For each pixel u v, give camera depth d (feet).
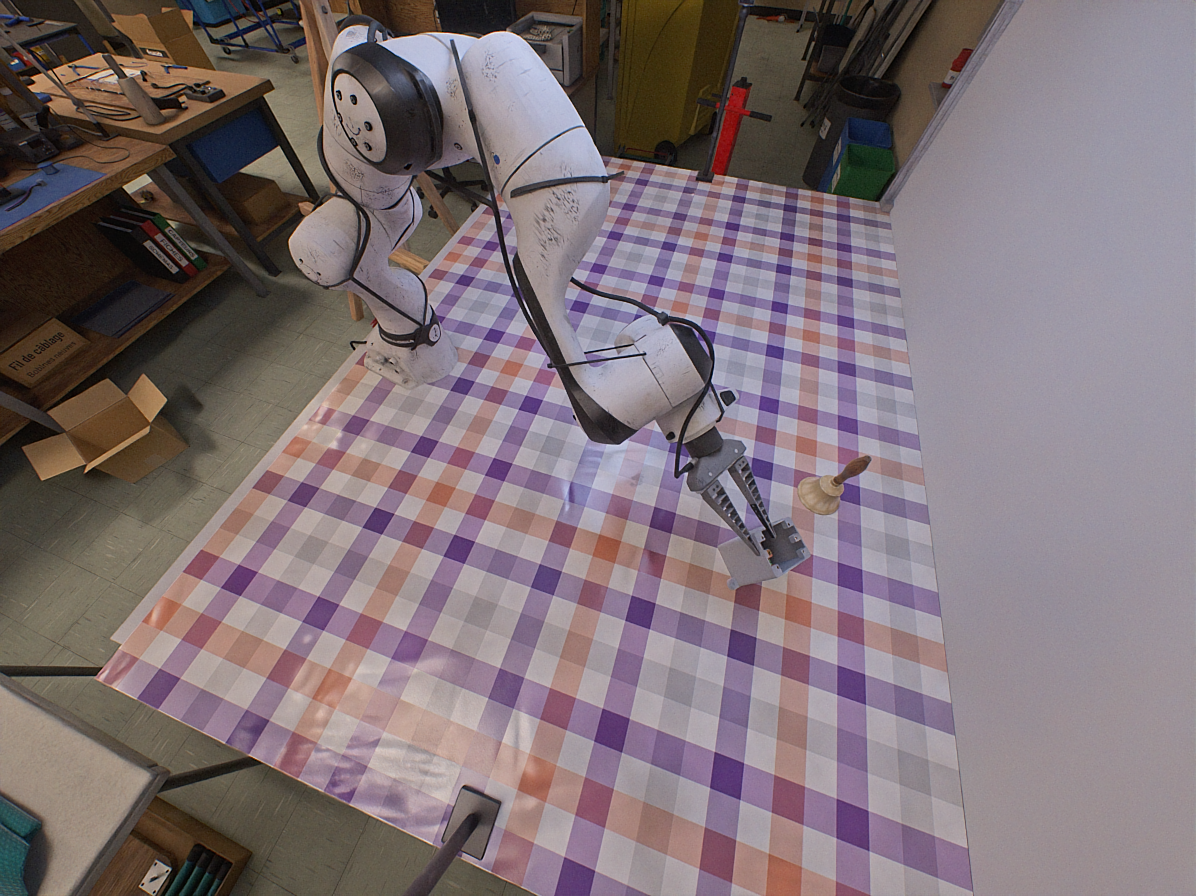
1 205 4.882
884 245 3.987
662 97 9.384
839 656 2.088
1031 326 2.135
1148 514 1.423
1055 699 1.546
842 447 2.754
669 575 2.298
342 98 1.188
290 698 1.972
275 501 2.514
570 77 7.128
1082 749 1.419
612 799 1.785
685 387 1.510
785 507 2.520
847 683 2.024
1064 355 1.906
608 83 12.529
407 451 2.710
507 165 1.220
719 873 1.663
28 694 2.423
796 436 2.797
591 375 1.546
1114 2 2.157
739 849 1.702
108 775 2.170
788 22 17.465
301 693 1.983
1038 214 2.293
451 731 1.909
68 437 5.367
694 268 3.766
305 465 2.648
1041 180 2.338
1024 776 1.575
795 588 2.265
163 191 8.018
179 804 3.907
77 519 5.421
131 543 5.257
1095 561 1.545
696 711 1.959
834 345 3.259
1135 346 1.613
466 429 2.806
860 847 1.706
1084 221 1.991
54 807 2.097
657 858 1.686
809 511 2.508
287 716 1.933
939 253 3.170
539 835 1.721
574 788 1.804
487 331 3.310
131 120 6.011
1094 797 1.349
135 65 7.223
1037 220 2.288
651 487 2.585
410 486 2.576
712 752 1.875
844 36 12.987
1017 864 1.511
